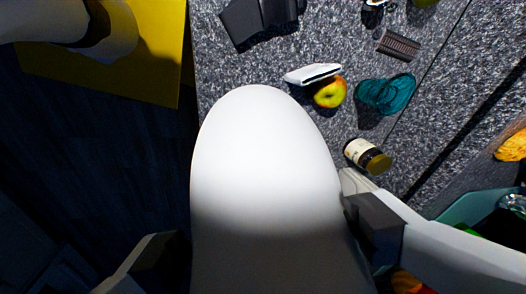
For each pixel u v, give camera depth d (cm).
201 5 25.1
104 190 138.8
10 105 94.4
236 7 24.7
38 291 125.7
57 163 118.1
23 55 34.6
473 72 33.8
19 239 119.9
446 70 37.8
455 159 34.3
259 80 33.2
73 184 129.6
